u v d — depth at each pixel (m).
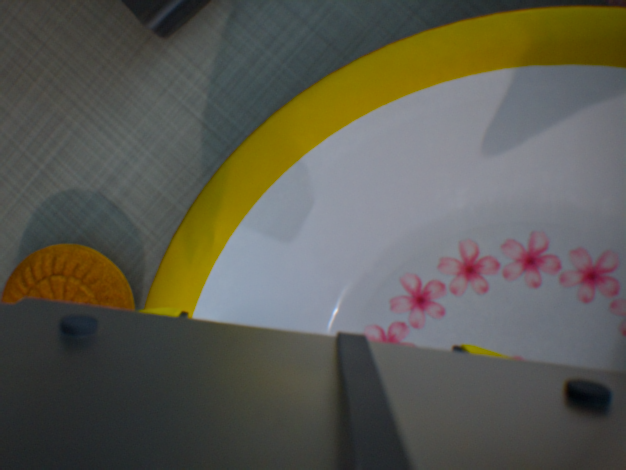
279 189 0.209
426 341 0.242
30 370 0.105
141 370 0.108
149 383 0.104
